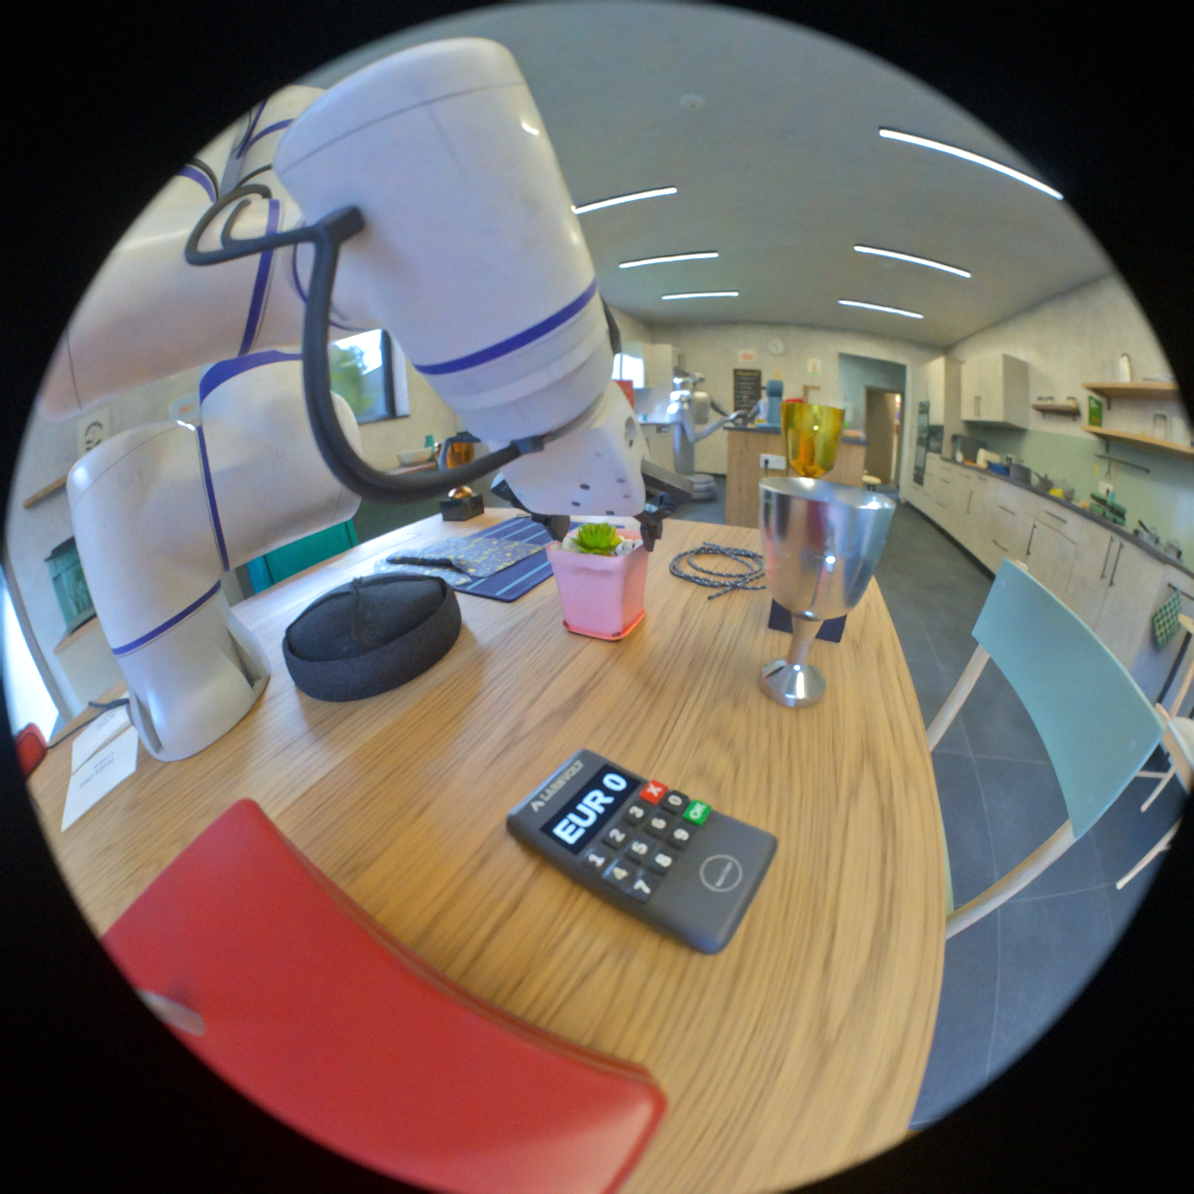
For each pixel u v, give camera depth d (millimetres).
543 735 250
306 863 91
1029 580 298
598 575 324
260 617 432
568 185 1455
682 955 119
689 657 326
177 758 171
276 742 223
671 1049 77
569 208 96
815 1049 62
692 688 290
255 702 261
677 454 4398
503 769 223
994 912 397
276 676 303
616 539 360
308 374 81
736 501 2553
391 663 285
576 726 258
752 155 982
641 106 675
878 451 6543
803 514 190
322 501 310
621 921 137
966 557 2717
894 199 922
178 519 171
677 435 4292
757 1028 80
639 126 845
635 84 508
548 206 86
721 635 354
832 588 203
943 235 1020
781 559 216
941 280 1664
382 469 2225
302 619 297
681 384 4009
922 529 3547
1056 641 233
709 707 268
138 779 133
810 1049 63
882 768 195
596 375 168
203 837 69
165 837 106
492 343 124
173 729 169
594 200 1677
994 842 581
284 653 275
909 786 176
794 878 145
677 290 3711
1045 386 1364
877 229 1368
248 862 70
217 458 195
